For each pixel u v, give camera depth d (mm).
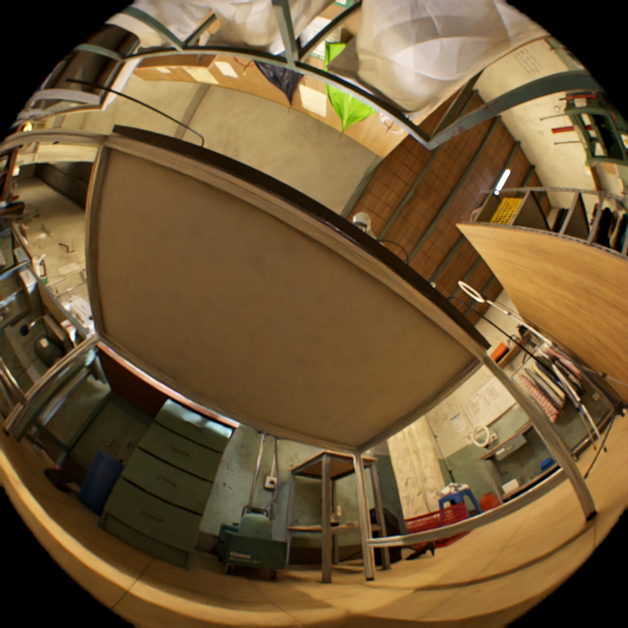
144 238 415
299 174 3464
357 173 3431
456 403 2541
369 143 1090
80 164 1360
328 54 335
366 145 1142
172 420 672
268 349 605
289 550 694
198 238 429
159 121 2387
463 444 2031
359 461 904
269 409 781
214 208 394
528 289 1229
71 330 522
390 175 1867
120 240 408
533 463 982
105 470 354
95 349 609
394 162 1782
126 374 701
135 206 364
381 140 969
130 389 774
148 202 365
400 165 1793
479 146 1490
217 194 377
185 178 348
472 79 159
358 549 818
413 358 622
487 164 1598
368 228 901
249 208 399
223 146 3041
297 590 248
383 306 523
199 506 445
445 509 790
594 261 316
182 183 353
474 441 1818
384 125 725
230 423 834
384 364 633
